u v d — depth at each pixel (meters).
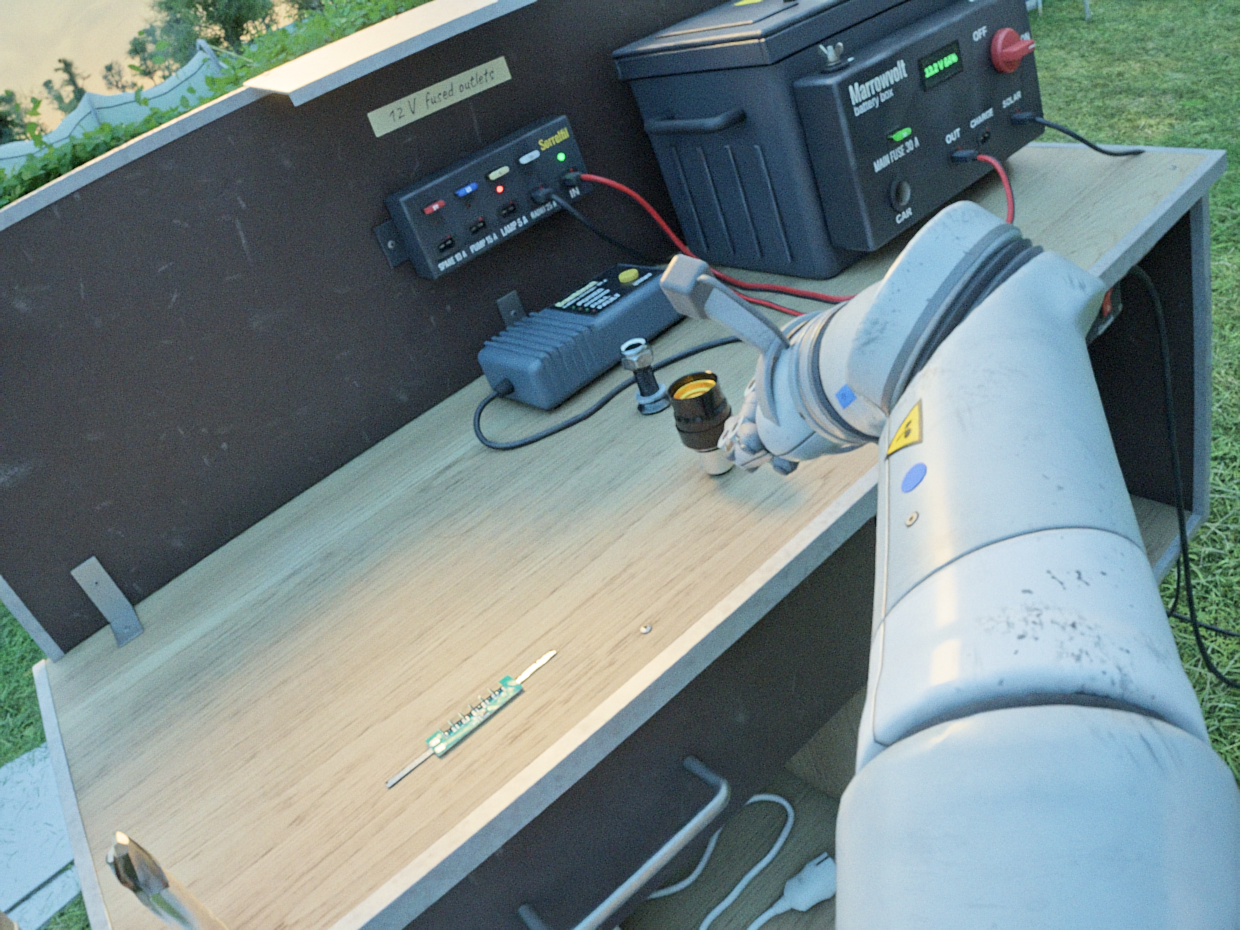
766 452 0.451
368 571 0.689
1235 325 1.800
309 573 0.715
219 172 0.724
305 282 0.792
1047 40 4.124
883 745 0.169
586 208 0.948
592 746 0.483
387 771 0.506
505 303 0.916
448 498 0.741
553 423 0.789
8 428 0.671
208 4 48.648
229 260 0.748
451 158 0.845
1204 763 0.136
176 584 0.775
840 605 0.607
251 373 0.783
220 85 2.930
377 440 0.872
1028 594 0.167
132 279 0.704
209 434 0.773
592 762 0.486
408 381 0.877
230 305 0.758
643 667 0.511
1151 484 1.076
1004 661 0.155
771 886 0.846
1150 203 0.772
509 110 0.868
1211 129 2.693
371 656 0.600
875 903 0.145
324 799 0.502
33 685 2.213
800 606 0.581
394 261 0.835
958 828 0.138
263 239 0.761
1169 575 1.356
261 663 0.633
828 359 0.347
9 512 0.685
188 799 0.536
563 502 0.680
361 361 0.843
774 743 0.602
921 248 0.275
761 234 0.873
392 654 0.594
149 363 0.728
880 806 0.151
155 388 0.736
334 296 0.812
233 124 0.720
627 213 0.980
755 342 0.414
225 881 0.471
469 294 0.893
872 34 0.790
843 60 0.741
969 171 0.843
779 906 0.811
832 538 0.563
